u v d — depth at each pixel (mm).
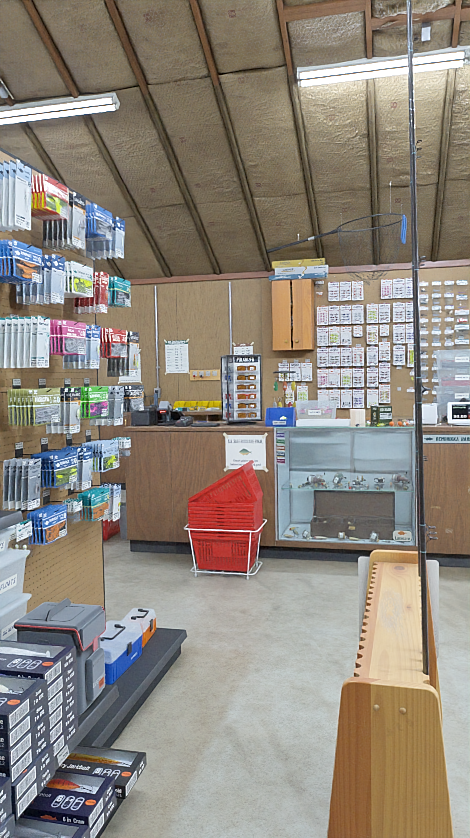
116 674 2473
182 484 4634
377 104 5195
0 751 1363
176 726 2376
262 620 3398
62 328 2199
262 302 7413
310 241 6836
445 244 6689
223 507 4123
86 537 2884
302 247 6935
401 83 4988
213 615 3483
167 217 6689
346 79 4911
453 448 4181
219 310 7563
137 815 1894
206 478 4588
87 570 2893
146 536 4725
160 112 5465
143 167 6044
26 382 2414
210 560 4198
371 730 1039
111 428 7460
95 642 1843
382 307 7034
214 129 5575
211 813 1896
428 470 4226
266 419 4479
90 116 5581
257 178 6058
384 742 1035
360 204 6262
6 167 2051
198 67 5042
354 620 3373
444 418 4424
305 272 6971
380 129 5414
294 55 4865
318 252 6964
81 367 2458
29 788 1420
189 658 2952
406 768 1029
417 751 1022
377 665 1164
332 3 4462
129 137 5743
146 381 7832
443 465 4202
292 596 3761
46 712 1508
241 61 4955
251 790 1999
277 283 7064
